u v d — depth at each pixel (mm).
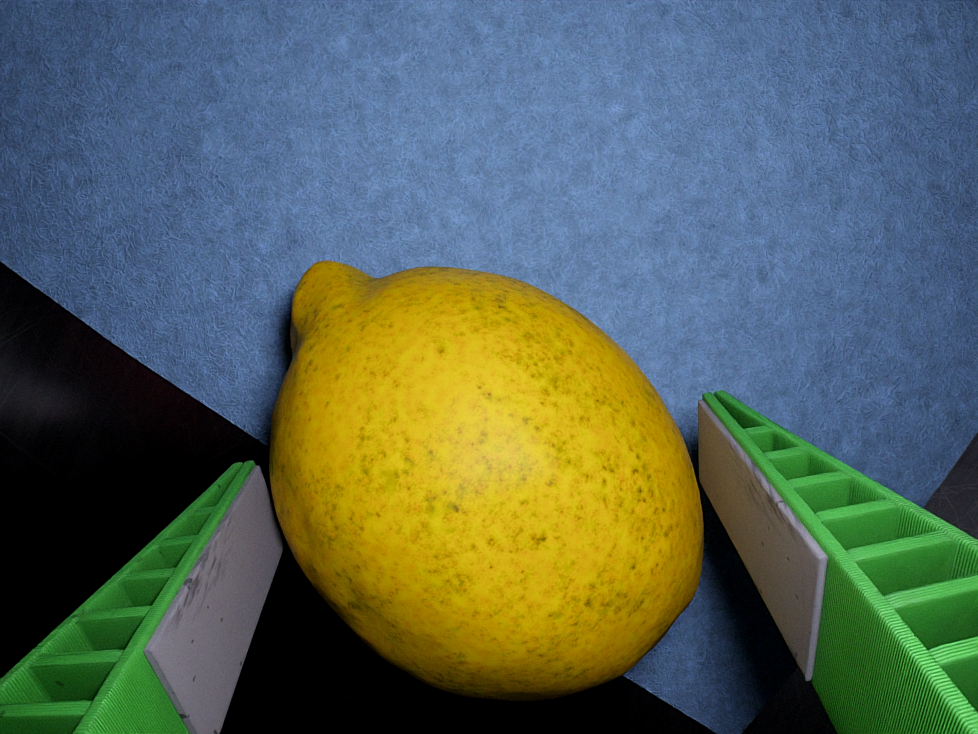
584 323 116
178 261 157
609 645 103
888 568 71
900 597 64
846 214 159
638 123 155
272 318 160
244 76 151
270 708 178
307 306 119
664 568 104
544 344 105
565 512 96
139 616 79
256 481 115
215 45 150
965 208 160
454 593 95
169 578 86
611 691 180
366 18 150
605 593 99
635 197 157
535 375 100
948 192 159
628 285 160
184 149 153
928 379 166
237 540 103
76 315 158
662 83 154
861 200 159
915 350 164
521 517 95
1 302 161
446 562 94
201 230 156
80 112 151
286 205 156
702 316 162
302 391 105
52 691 74
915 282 162
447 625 97
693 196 158
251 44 150
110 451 167
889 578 72
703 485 120
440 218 157
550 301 116
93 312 158
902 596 64
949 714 51
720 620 174
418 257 159
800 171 157
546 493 95
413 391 97
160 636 77
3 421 165
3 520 169
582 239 158
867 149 157
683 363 163
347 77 152
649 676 176
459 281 114
